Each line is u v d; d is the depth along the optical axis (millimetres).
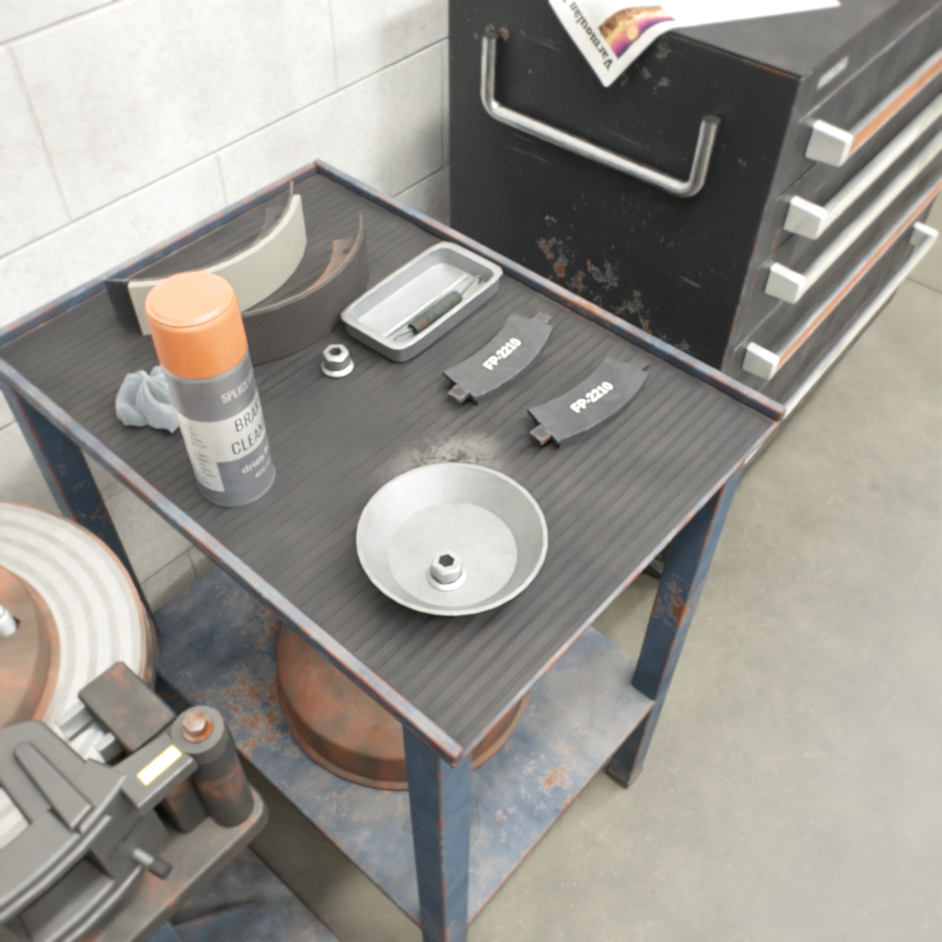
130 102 1046
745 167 1040
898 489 1893
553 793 1189
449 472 805
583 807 1466
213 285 698
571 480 842
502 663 722
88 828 554
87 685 627
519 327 951
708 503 970
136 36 1012
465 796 802
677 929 1351
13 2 900
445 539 783
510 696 704
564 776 1204
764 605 1711
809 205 1111
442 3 1333
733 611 1702
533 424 886
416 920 1090
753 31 1002
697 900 1377
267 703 1266
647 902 1375
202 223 1068
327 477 842
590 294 1307
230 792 638
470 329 973
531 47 1130
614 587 768
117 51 1004
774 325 1340
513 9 1115
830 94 1043
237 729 1241
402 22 1294
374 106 1335
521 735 1240
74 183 1045
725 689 1600
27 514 755
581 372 933
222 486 798
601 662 1312
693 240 1142
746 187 1054
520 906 1370
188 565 1548
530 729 1246
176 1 1026
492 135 1252
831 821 1455
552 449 866
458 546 779
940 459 1947
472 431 879
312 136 1276
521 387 919
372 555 754
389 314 982
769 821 1454
